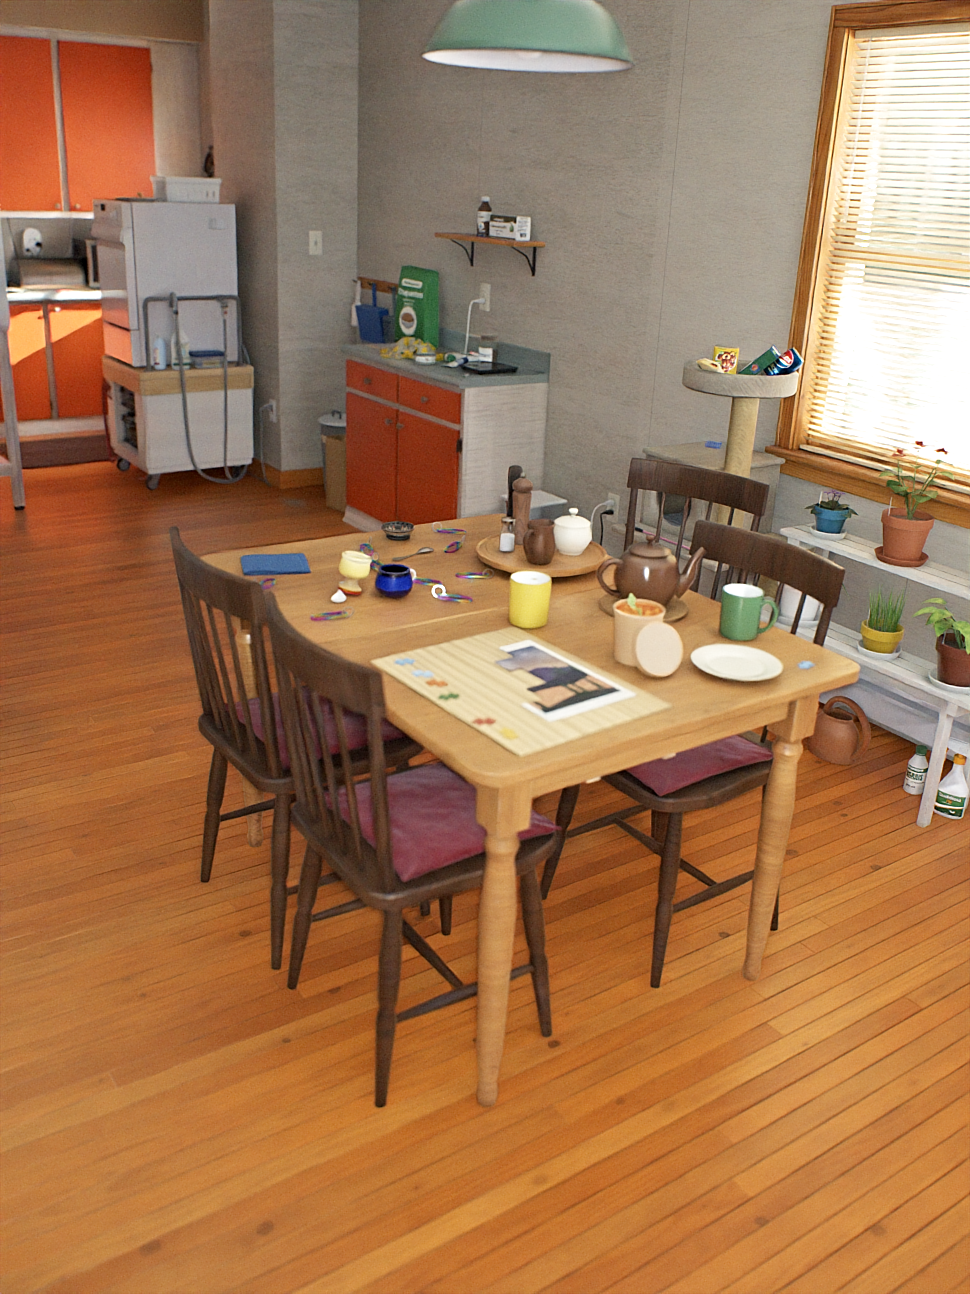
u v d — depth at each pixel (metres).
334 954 2.539
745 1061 2.280
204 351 5.988
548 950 2.586
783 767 2.312
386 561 2.707
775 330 3.810
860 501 3.653
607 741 1.890
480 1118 2.112
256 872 2.820
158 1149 2.008
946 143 3.212
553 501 4.782
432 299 5.259
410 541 2.861
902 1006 2.454
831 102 3.451
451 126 5.094
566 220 4.574
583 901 2.768
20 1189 1.913
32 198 6.882
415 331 5.316
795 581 2.495
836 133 3.477
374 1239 1.858
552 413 4.870
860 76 3.410
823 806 3.246
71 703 3.644
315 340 6.003
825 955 2.610
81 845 2.893
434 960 2.252
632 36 4.096
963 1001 2.477
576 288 4.598
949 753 3.468
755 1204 1.955
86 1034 2.266
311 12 5.424
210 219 5.793
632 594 2.412
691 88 3.915
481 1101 2.134
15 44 6.554
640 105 4.127
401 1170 1.992
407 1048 2.275
